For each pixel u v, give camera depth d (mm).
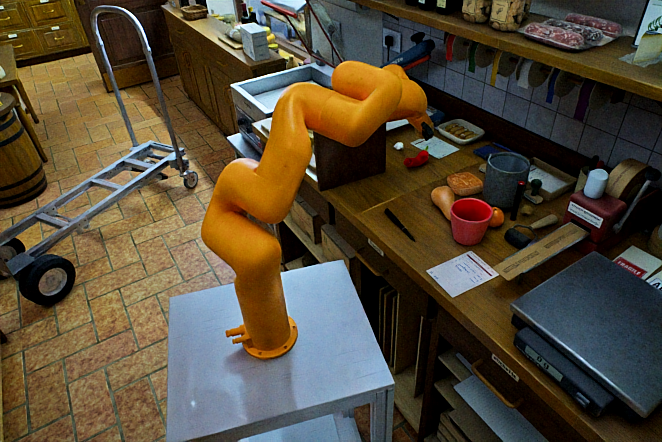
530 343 924
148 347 2104
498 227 1293
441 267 1177
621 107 1250
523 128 1563
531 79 1263
